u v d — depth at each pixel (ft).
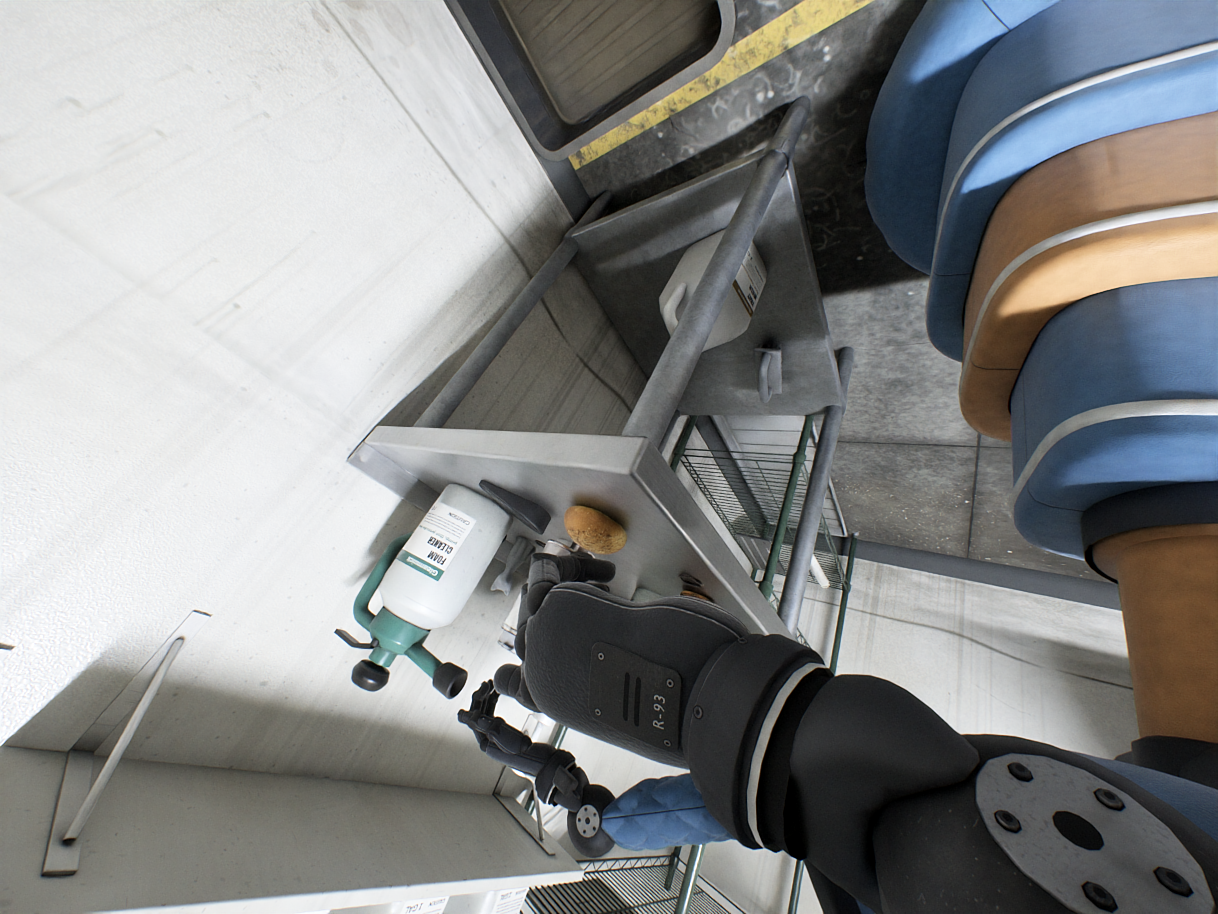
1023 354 1.276
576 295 3.693
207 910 1.358
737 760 0.399
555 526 1.982
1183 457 0.819
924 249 2.413
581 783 1.808
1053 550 1.200
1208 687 0.730
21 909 1.101
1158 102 1.112
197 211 1.861
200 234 1.871
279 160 2.075
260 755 2.102
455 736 2.935
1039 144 1.268
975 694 4.927
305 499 2.209
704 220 2.666
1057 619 4.962
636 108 2.631
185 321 1.845
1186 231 0.930
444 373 2.777
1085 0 1.475
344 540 2.357
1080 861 0.254
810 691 0.427
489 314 3.024
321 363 2.242
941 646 5.348
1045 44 1.436
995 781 0.300
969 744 0.324
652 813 1.660
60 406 1.597
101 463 1.678
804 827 0.394
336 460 2.312
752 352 3.399
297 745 2.220
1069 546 1.157
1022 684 4.784
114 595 1.717
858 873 0.381
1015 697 4.750
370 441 2.308
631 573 2.110
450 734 2.905
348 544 2.373
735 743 0.404
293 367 2.149
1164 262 0.970
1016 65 1.479
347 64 2.285
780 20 2.322
